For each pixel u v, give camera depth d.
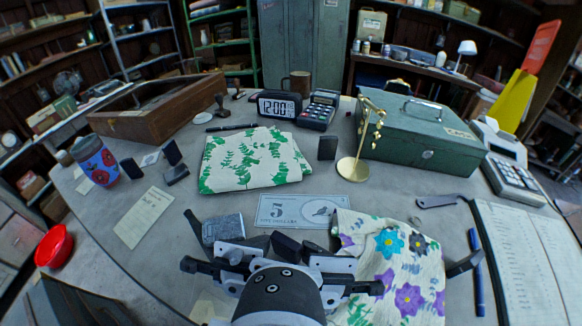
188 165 0.365
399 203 0.281
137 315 0.593
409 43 1.552
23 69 0.468
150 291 0.174
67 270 0.649
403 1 1.105
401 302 0.161
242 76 2.177
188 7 1.836
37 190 0.726
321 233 0.249
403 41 1.568
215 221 0.248
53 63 0.725
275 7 1.324
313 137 0.431
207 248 0.229
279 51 1.641
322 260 0.133
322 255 0.140
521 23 0.768
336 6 1.196
